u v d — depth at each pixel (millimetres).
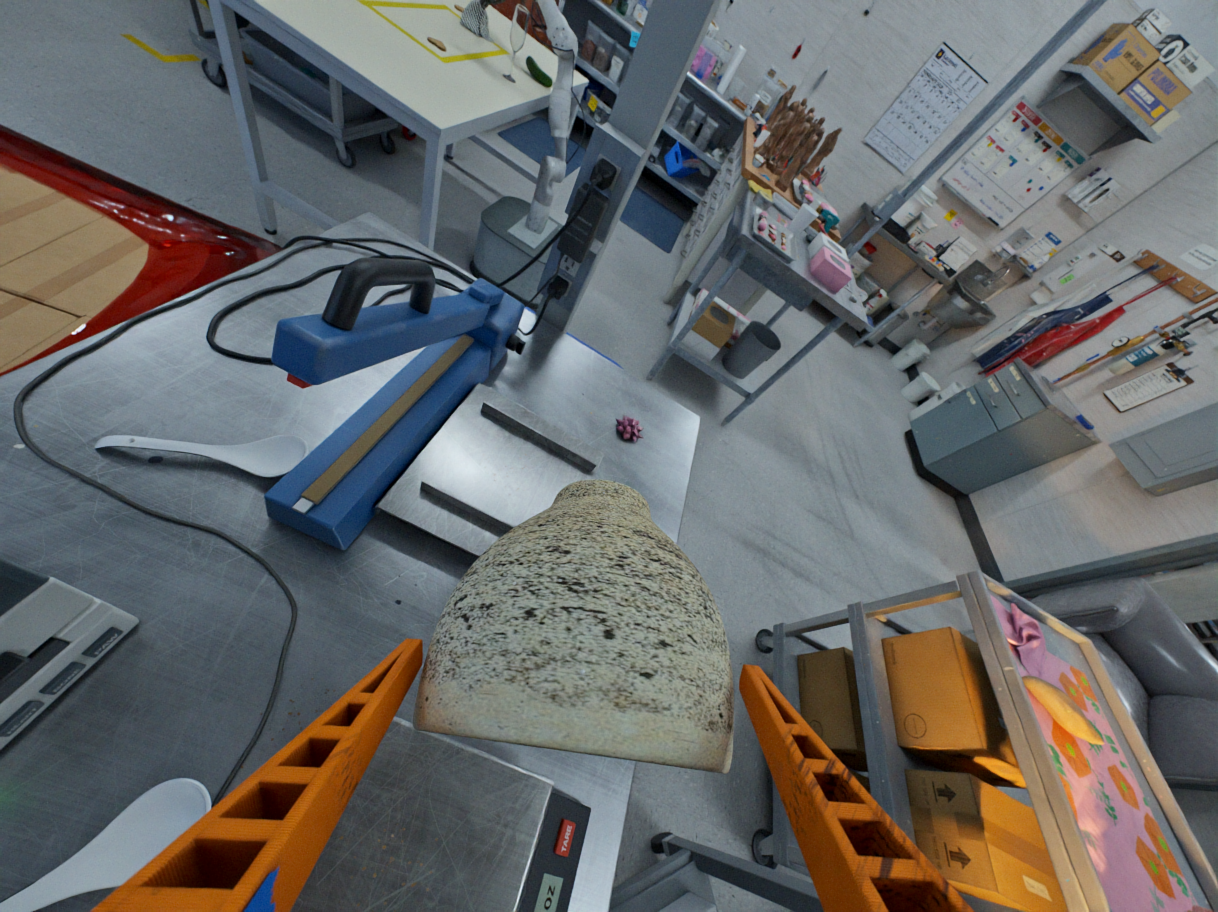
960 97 3194
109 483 380
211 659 349
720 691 99
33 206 866
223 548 391
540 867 348
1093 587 2180
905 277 4062
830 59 3247
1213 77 2842
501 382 656
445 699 91
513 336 629
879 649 1299
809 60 3281
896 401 3991
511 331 627
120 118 1685
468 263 2191
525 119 3544
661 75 500
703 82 3128
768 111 3558
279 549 410
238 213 1698
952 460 3122
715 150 3504
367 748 84
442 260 746
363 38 1312
